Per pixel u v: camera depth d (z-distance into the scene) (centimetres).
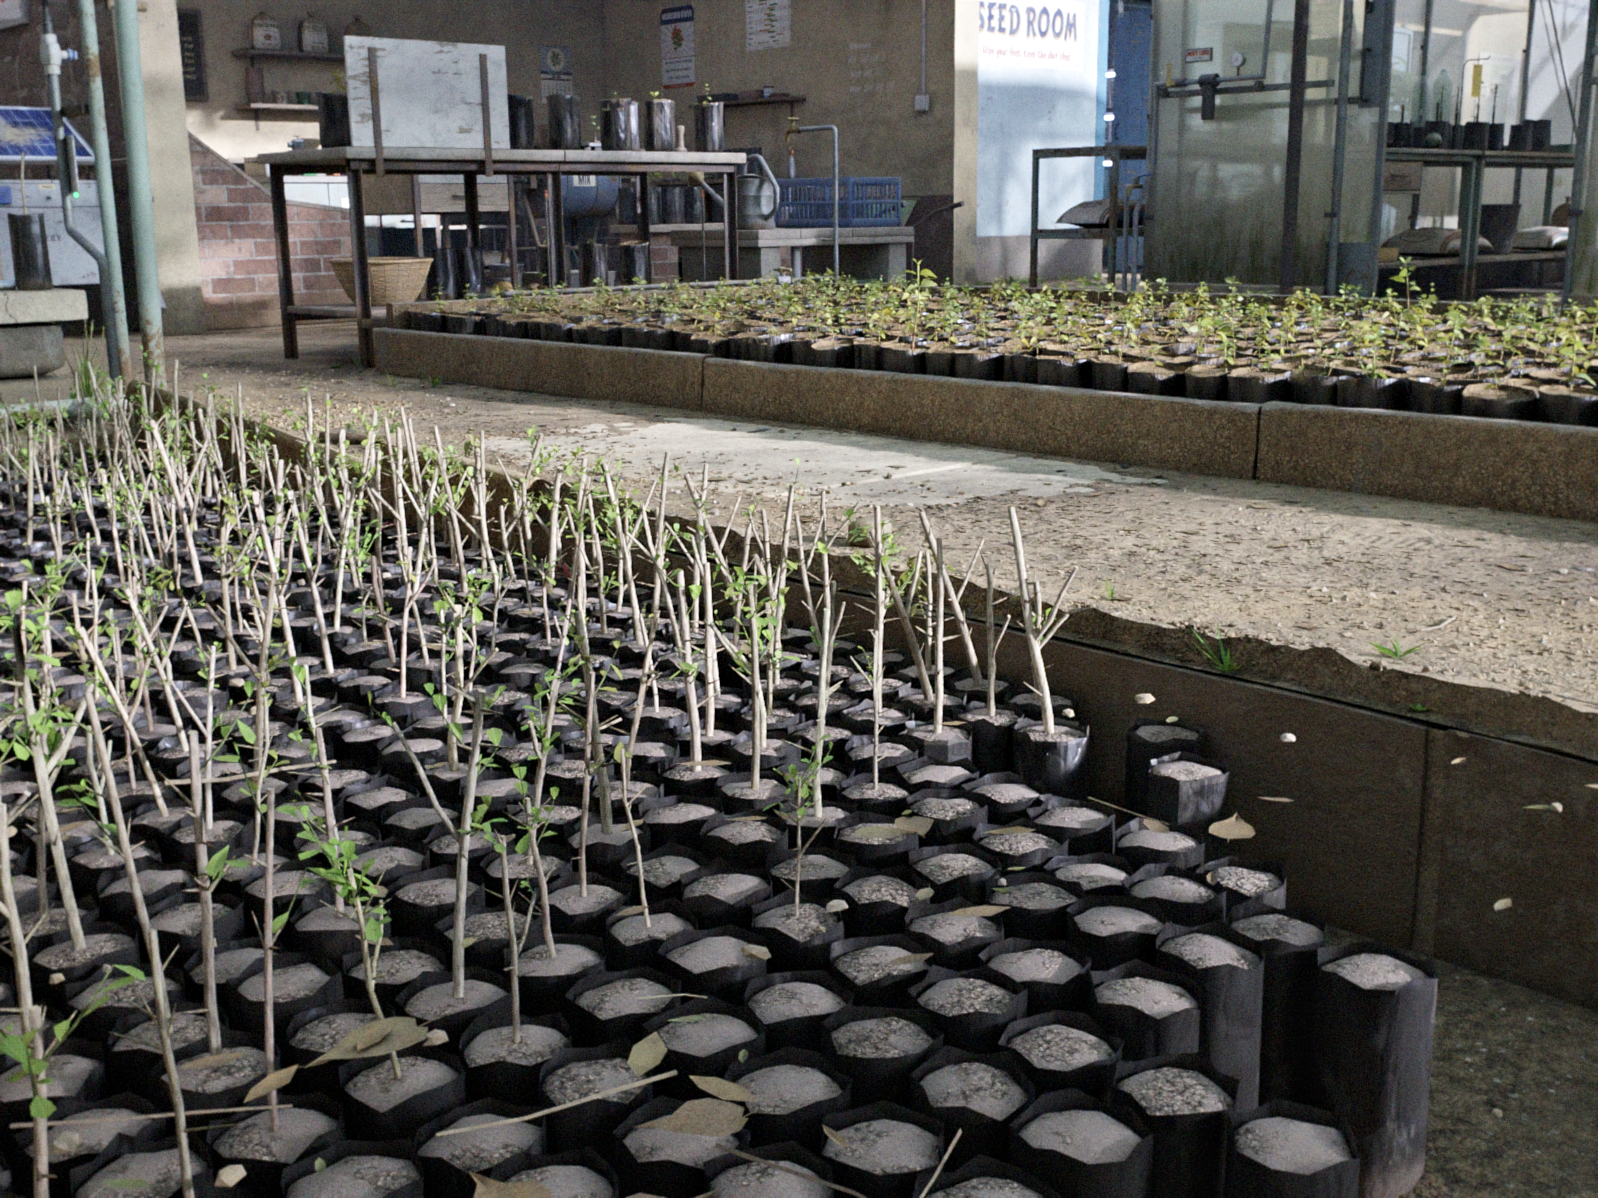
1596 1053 154.3
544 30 1318.8
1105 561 248.8
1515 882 165.9
